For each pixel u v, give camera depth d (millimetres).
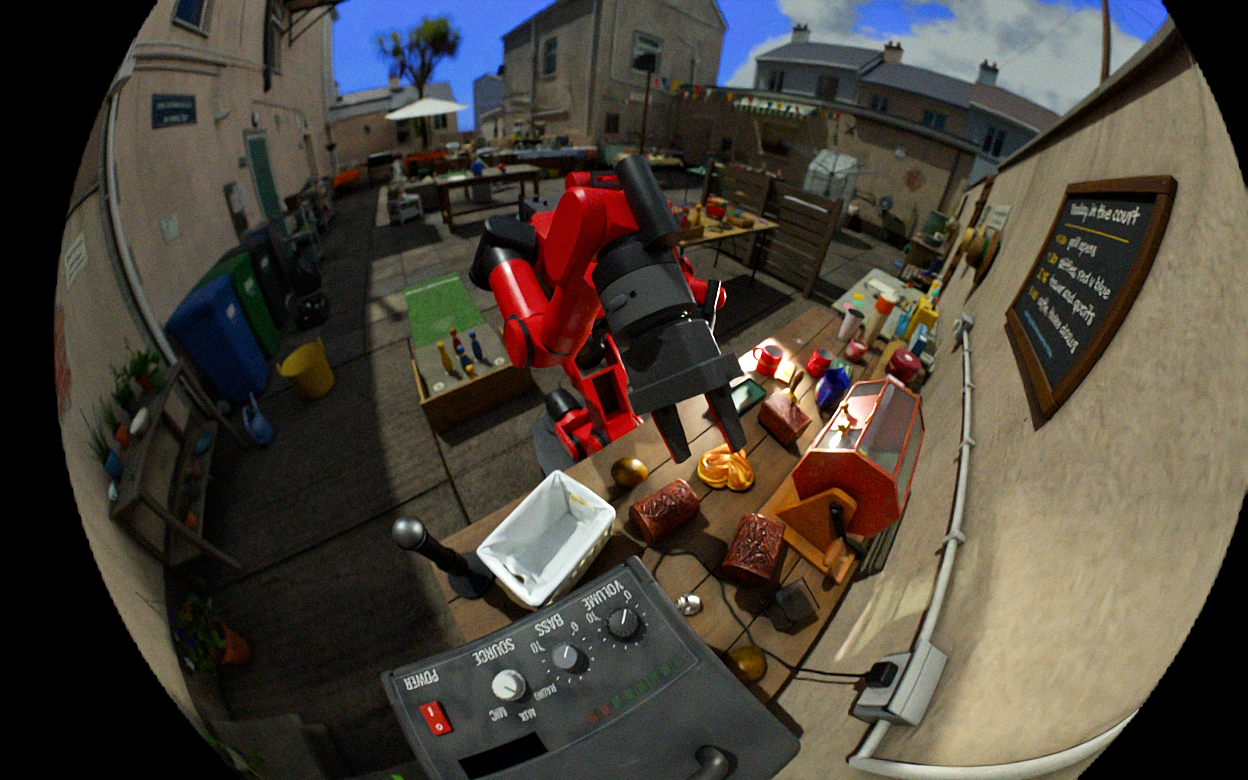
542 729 126
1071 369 270
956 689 139
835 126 6555
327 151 5689
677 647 196
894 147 5729
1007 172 1273
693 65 9040
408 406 1611
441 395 1427
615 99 8166
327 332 1976
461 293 2668
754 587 552
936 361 1412
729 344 2506
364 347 1933
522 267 556
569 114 8853
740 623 490
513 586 407
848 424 599
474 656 162
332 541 883
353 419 1434
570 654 171
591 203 266
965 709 103
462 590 462
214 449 839
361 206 5302
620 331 285
